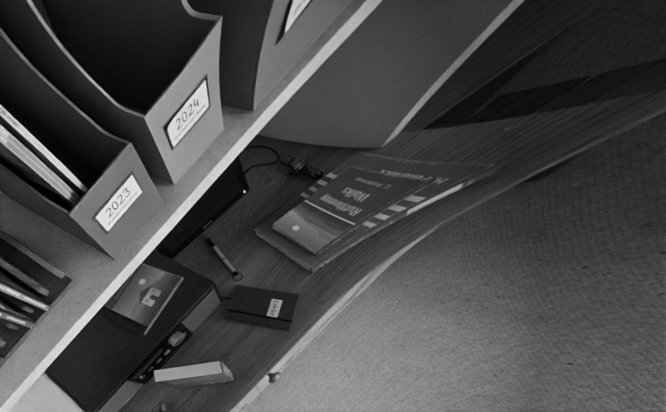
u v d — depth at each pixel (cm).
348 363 126.3
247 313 71.4
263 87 37.7
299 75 38.5
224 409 69.5
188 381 63.1
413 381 119.2
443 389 117.1
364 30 60.1
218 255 78.2
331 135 72.6
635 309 115.0
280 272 71.9
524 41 96.7
